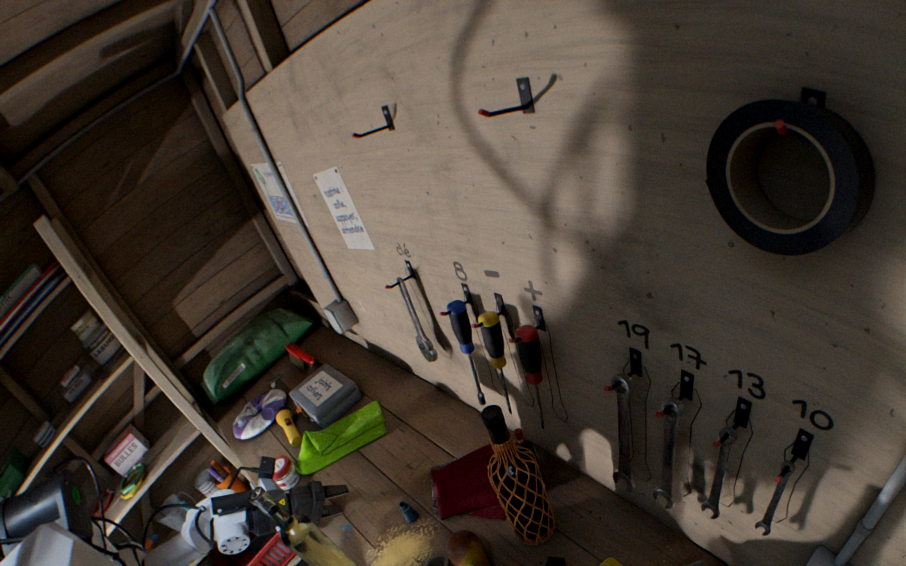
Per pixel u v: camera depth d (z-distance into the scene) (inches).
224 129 32.04
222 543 28.01
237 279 50.03
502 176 17.40
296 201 31.84
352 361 49.98
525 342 24.66
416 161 19.52
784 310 14.42
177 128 28.04
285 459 39.43
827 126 7.14
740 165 9.95
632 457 29.69
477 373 35.91
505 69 12.01
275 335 50.84
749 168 10.30
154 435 50.15
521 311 25.39
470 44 11.39
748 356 17.25
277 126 22.92
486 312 25.91
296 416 46.53
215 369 49.27
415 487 38.21
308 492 33.32
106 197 26.74
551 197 16.93
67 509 16.50
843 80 6.74
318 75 16.17
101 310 29.06
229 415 50.05
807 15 5.58
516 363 30.56
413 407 43.49
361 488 39.17
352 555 35.73
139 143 25.40
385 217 25.95
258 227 46.40
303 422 45.68
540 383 30.50
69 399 34.55
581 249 18.53
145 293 39.87
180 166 32.31
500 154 16.27
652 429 25.89
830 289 12.50
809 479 19.91
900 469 14.96
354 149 21.24
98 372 37.05
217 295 49.05
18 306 20.10
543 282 22.06
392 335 42.12
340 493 35.25
